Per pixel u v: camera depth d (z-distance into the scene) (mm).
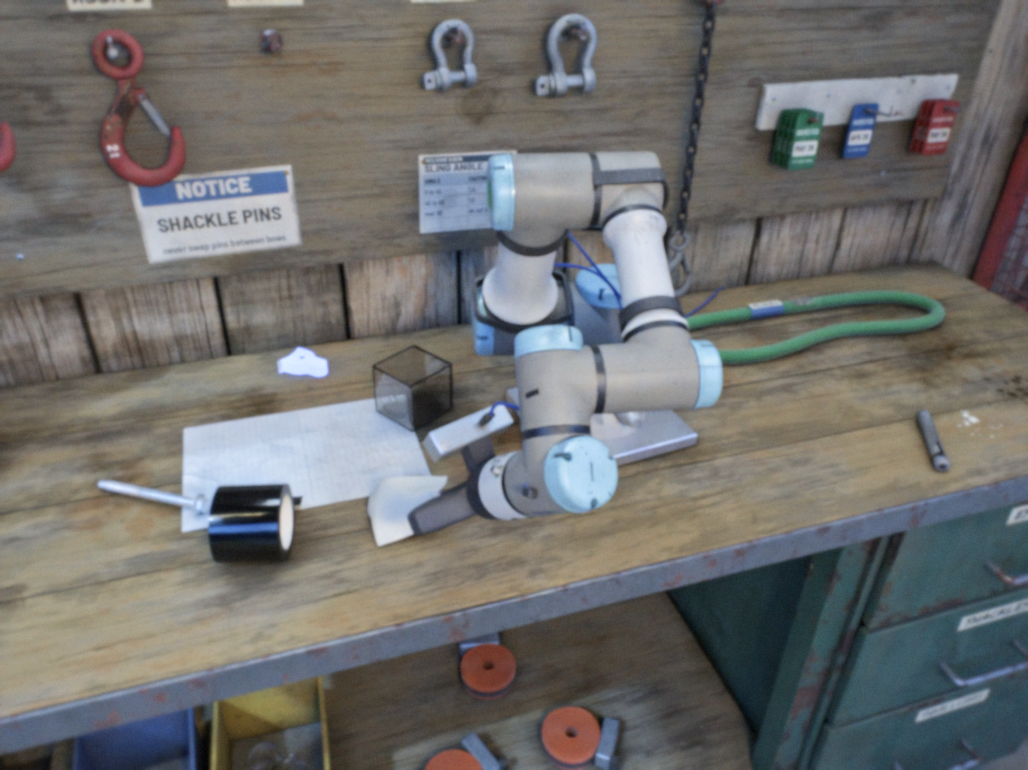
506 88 1182
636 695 1552
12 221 1066
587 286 1007
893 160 1475
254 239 1179
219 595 866
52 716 753
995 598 1255
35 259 1100
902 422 1167
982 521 1122
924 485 1049
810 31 1289
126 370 1234
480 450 808
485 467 783
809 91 1327
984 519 1121
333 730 1474
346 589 877
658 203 808
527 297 940
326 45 1076
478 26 1125
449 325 1399
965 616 1249
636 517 984
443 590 879
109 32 953
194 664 792
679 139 1315
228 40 1037
